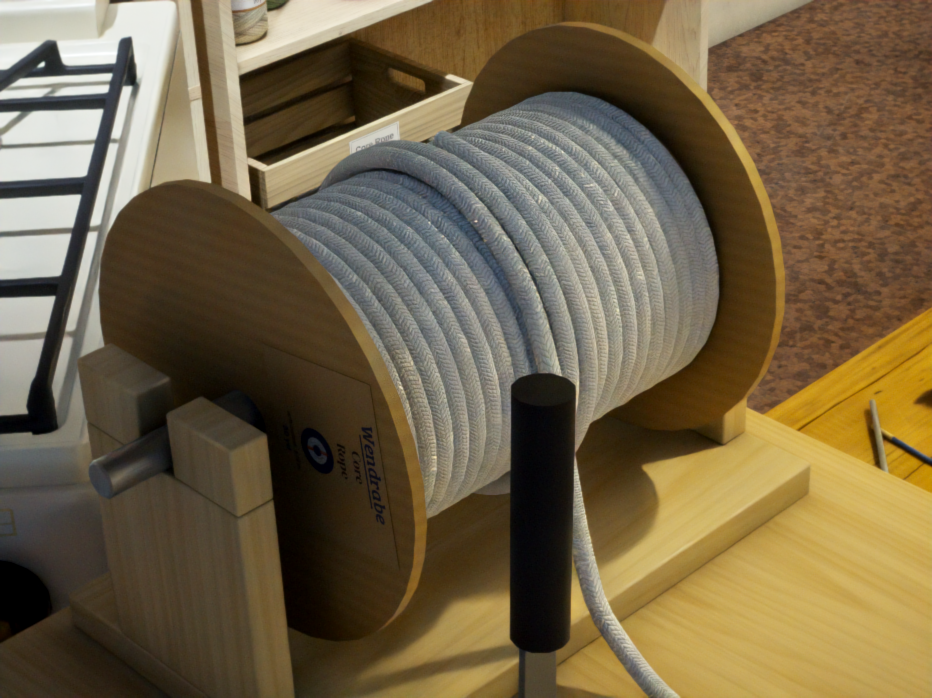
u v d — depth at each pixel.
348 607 0.804
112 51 1.399
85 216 1.112
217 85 2.501
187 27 2.410
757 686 0.850
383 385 0.727
